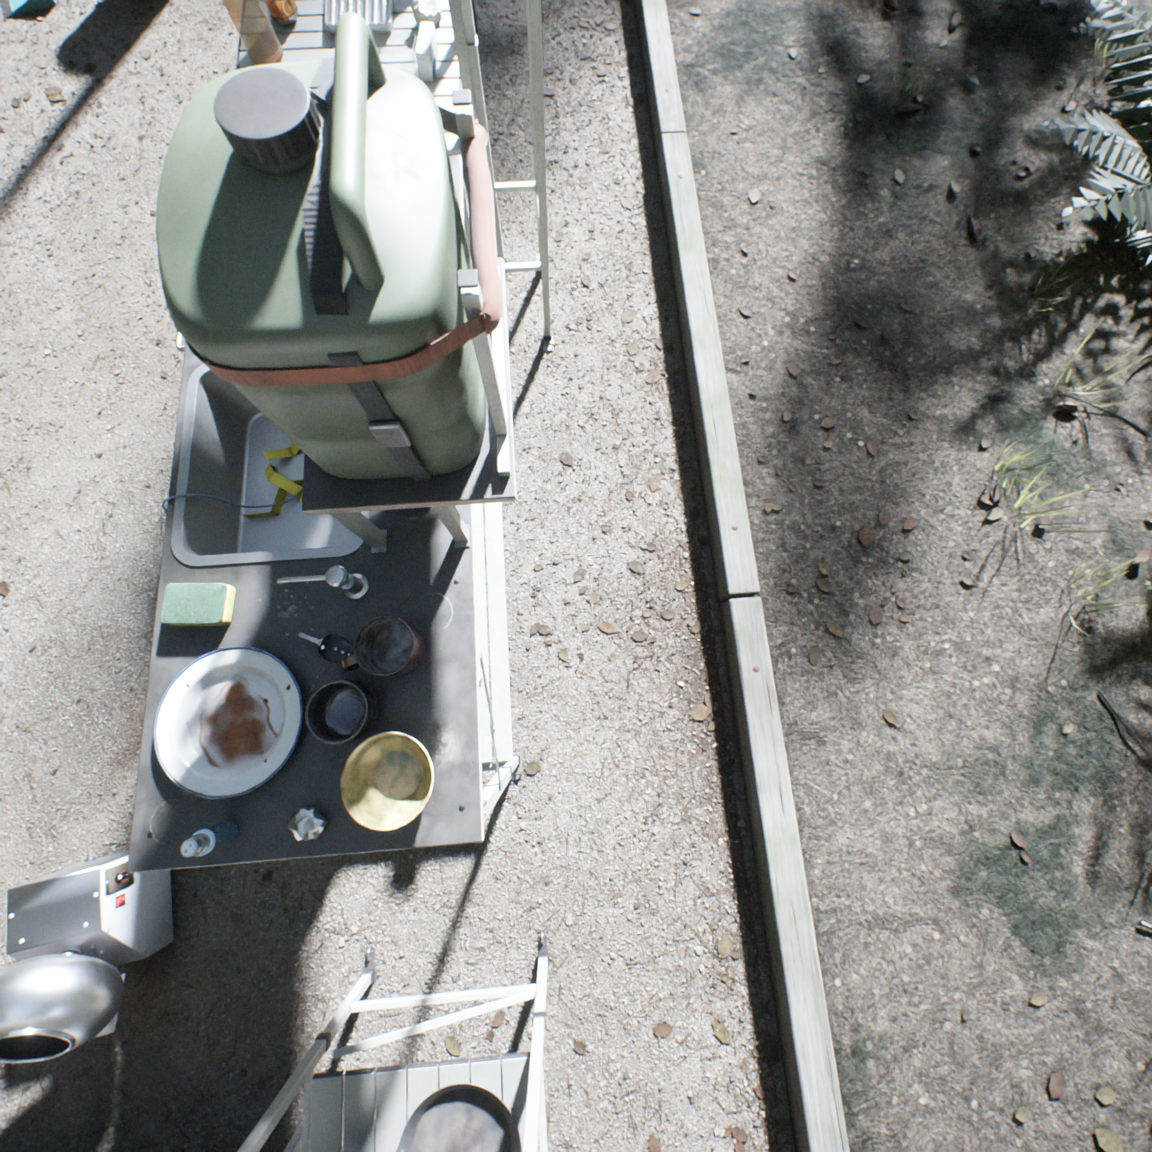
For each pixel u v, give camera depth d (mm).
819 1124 1373
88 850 1590
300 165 447
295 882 1580
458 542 958
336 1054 1182
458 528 884
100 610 1760
